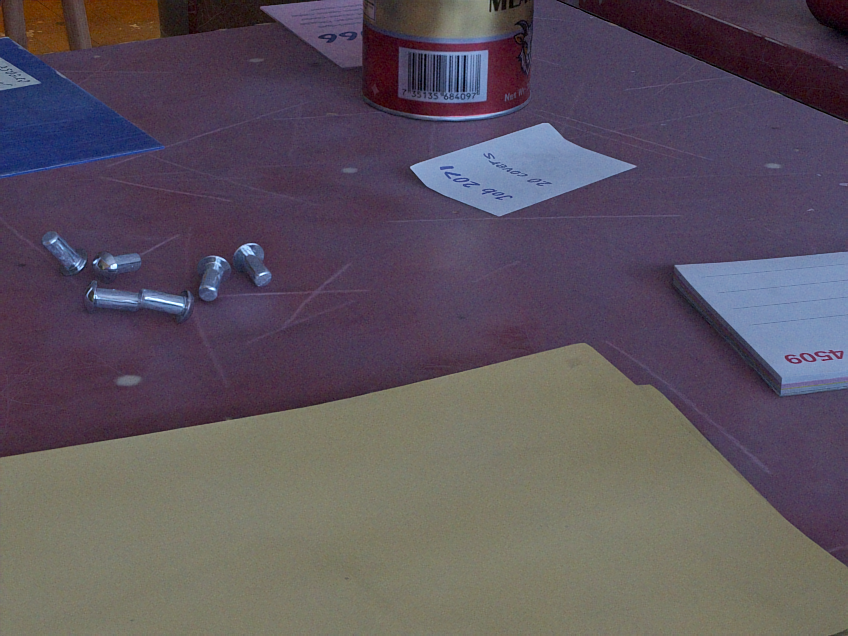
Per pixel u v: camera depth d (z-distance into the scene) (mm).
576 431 572
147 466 546
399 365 684
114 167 873
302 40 1076
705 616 481
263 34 1086
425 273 764
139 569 496
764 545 513
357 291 746
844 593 487
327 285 751
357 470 549
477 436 568
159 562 500
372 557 506
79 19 2558
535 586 494
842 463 622
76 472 541
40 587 487
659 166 889
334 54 1047
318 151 900
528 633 474
